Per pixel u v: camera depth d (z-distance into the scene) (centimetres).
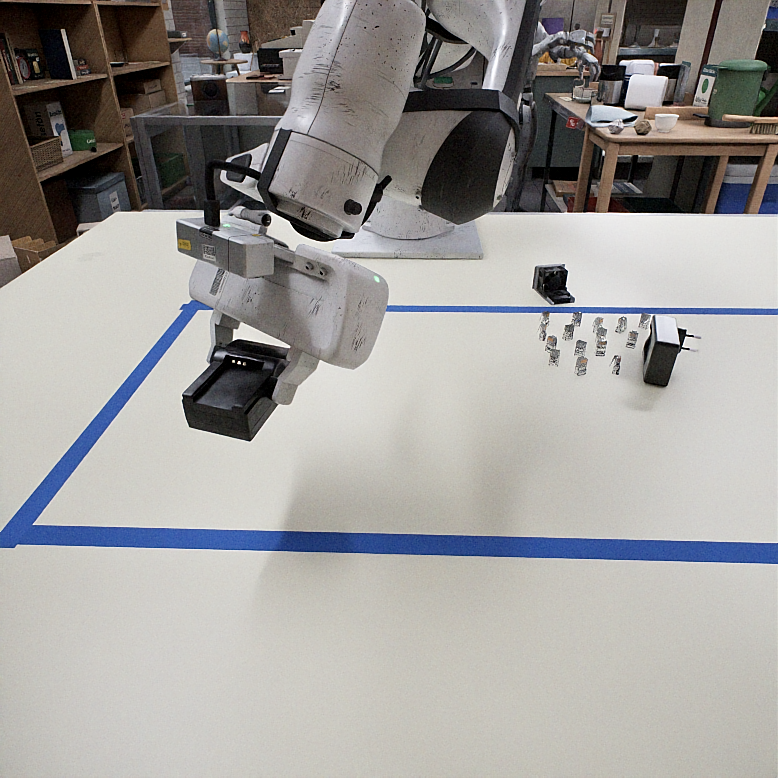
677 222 130.1
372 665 42.0
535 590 47.4
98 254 114.2
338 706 39.6
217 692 40.4
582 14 712.6
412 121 50.3
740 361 78.3
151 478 59.0
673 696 40.0
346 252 111.3
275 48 304.2
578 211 289.2
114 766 36.4
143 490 57.6
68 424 66.9
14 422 67.2
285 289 45.8
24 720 38.8
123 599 46.8
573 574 48.8
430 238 117.3
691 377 75.0
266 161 45.5
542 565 49.6
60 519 54.3
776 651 42.8
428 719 38.8
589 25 718.1
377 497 56.6
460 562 49.9
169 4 515.0
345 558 50.3
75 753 37.1
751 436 64.5
